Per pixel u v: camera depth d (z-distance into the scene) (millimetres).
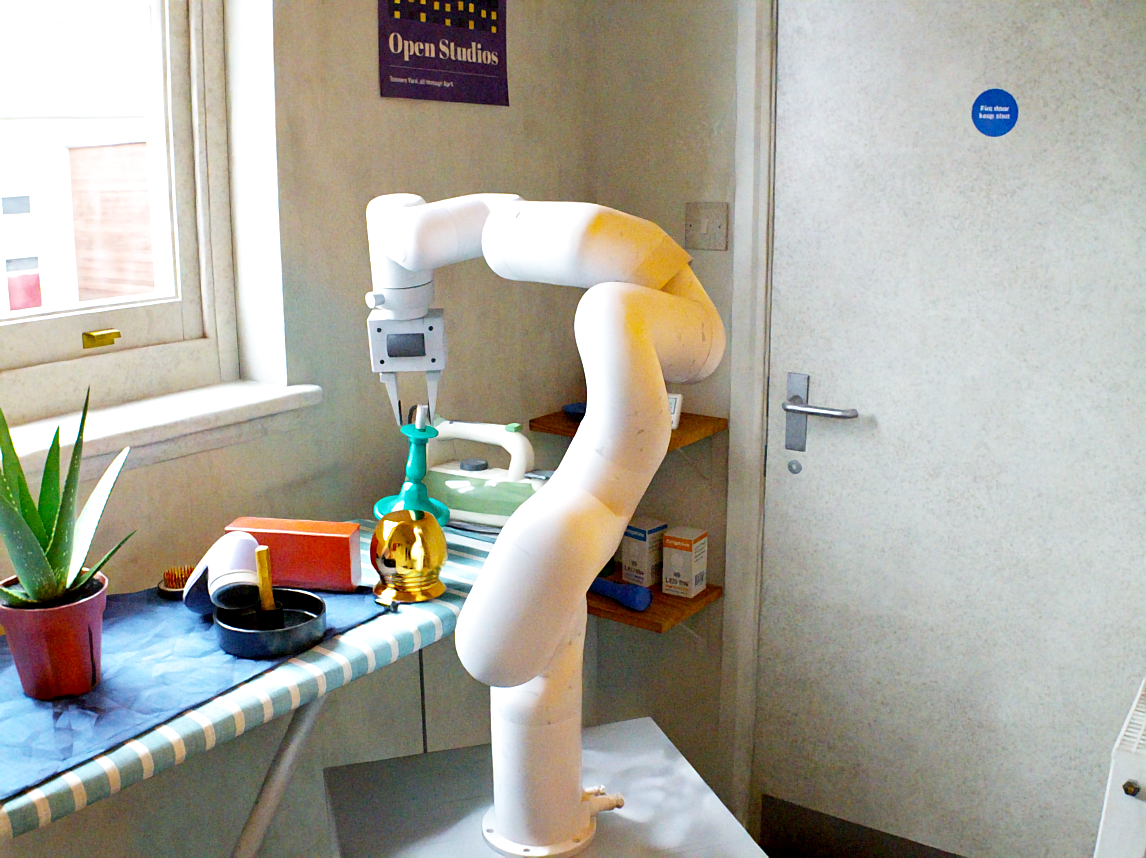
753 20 1854
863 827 2049
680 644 2218
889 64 1751
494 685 1036
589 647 2321
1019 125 1651
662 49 1985
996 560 1808
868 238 1833
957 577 1853
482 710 2049
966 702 1884
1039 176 1650
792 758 2115
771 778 2152
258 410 1487
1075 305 1656
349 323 1656
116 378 1460
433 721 1937
